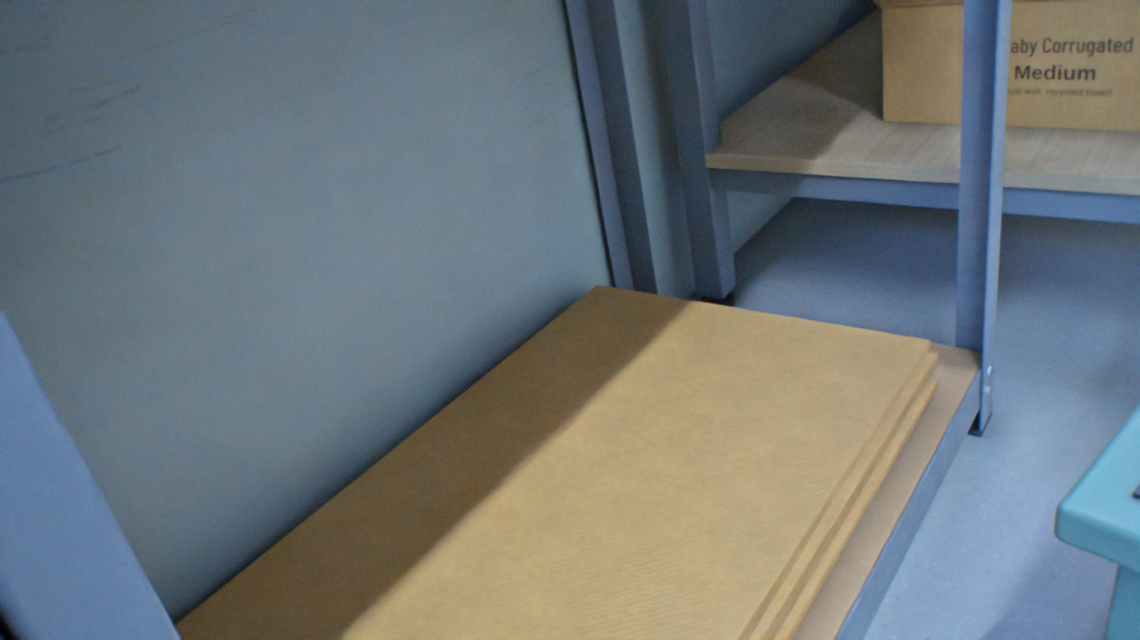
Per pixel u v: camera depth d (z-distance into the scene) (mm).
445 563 655
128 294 611
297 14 682
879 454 706
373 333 791
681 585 597
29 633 195
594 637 572
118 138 590
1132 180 824
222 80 642
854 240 1297
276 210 694
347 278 759
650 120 1094
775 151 1041
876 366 774
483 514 695
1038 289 1098
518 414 807
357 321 775
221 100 644
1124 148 880
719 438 726
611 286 1081
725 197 1130
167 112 614
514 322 945
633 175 1021
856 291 1170
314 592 653
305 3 686
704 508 658
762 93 1245
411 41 775
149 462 642
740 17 1235
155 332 631
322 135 717
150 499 647
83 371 595
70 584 200
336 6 709
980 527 782
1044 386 934
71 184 571
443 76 811
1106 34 884
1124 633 454
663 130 1121
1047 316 1044
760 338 846
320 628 621
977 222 820
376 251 780
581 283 1031
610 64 967
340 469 785
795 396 757
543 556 644
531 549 652
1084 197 860
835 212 1390
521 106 902
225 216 660
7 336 183
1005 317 1057
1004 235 1231
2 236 544
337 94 723
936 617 709
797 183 1029
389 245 791
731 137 1110
